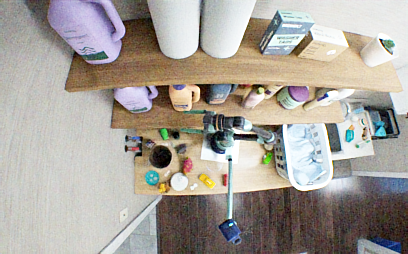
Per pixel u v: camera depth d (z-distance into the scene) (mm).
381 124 1323
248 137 797
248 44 497
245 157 1152
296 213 1935
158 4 291
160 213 1944
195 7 321
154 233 1875
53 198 389
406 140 1300
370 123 1442
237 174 1122
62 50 436
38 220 324
